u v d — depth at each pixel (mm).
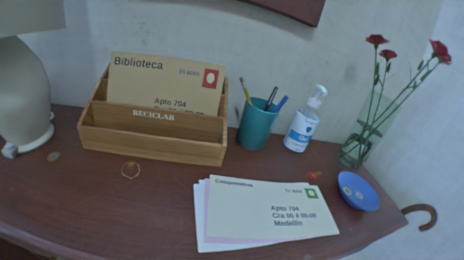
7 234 93
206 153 293
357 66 401
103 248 143
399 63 401
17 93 145
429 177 359
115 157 264
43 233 119
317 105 356
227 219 220
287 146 413
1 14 72
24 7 93
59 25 162
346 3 302
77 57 298
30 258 282
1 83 119
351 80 425
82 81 333
